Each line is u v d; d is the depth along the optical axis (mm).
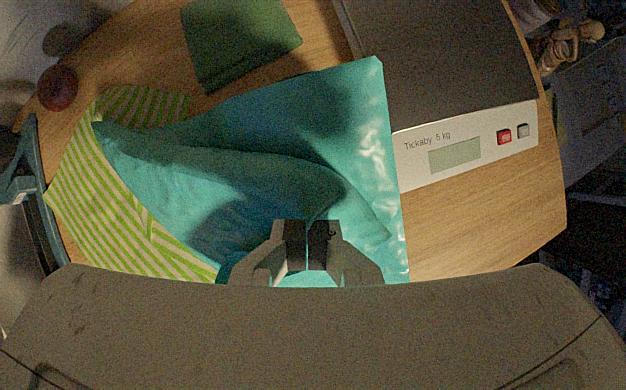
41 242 219
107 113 205
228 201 141
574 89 373
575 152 393
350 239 135
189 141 230
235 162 133
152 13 226
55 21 155
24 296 213
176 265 262
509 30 207
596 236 447
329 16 239
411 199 266
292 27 236
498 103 217
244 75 244
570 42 361
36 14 118
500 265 281
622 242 349
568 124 385
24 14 101
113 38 226
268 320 51
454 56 211
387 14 204
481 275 65
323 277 151
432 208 268
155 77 238
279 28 235
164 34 232
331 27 241
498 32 208
